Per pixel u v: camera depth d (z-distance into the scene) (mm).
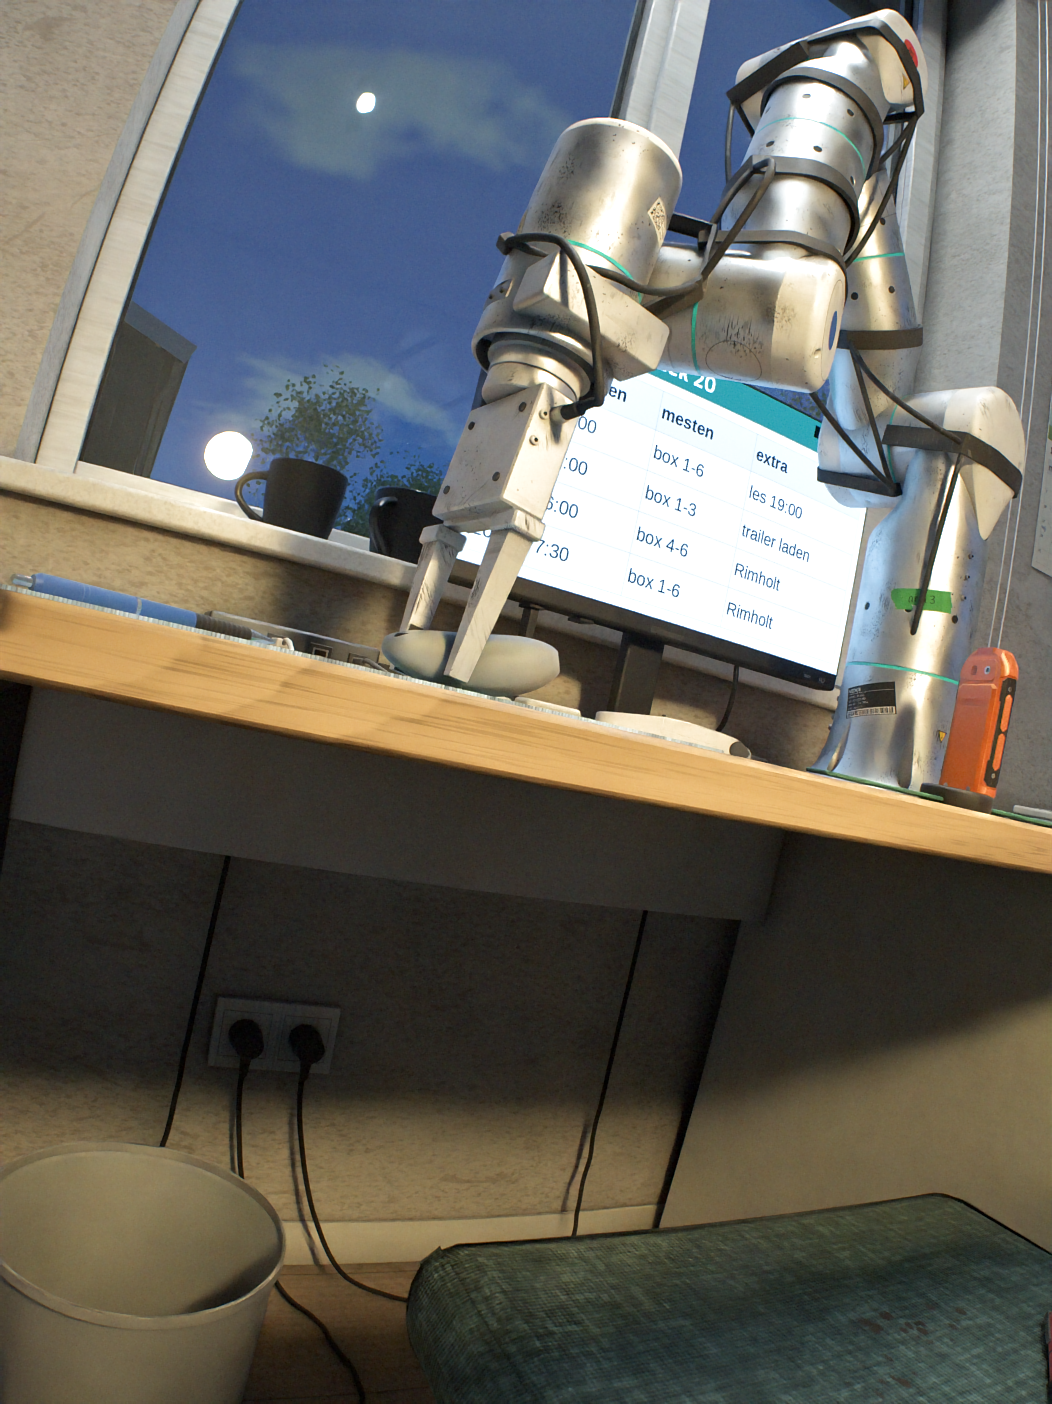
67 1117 915
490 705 303
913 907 995
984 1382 354
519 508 541
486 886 1020
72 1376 504
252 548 936
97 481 858
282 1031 1008
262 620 970
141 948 941
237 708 267
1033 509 1528
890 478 882
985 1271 472
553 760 314
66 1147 687
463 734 299
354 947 1048
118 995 933
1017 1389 347
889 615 842
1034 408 1514
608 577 966
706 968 1278
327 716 279
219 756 881
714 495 1016
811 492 1079
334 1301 985
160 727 854
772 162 573
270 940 1004
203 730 872
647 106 1335
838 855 1116
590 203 554
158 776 857
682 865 1136
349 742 283
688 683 1218
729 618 1039
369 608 1021
